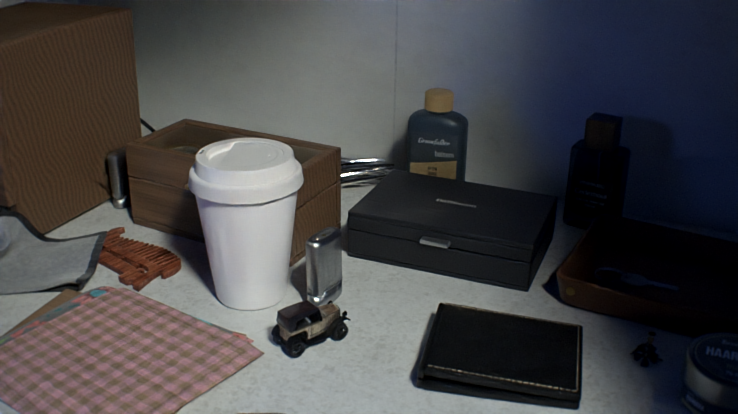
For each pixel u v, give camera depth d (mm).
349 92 961
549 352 590
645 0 773
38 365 579
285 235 654
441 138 845
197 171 632
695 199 820
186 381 568
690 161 808
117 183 841
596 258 750
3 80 705
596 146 785
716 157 794
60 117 781
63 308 657
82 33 786
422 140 852
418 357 613
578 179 804
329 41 948
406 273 734
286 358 610
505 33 851
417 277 727
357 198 888
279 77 997
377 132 963
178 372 578
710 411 525
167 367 583
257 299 665
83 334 620
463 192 786
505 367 571
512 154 896
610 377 585
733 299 678
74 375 570
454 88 900
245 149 658
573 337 610
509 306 681
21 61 721
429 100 838
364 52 933
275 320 660
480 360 578
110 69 834
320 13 940
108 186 866
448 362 574
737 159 785
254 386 577
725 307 666
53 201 794
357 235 750
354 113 968
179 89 1073
